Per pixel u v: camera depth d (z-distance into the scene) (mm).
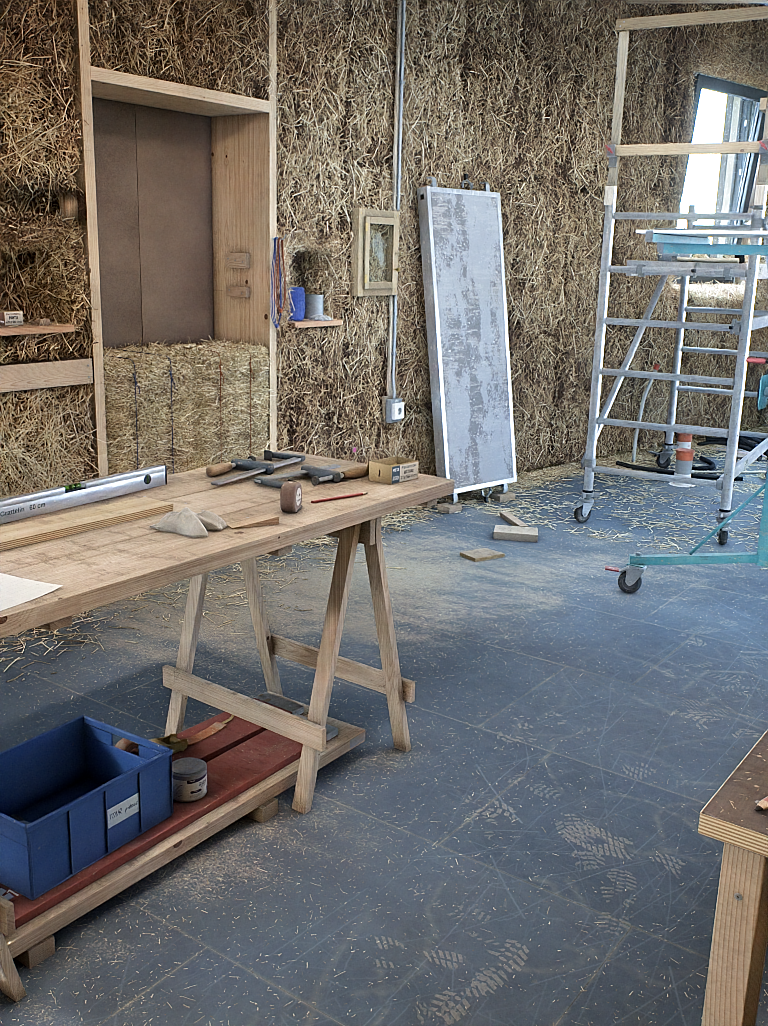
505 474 5816
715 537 5189
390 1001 1919
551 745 2941
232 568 4488
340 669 2943
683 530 5319
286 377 4823
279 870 2315
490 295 5650
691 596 4278
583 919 2172
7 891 2053
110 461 4021
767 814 1091
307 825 2499
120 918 2135
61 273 3720
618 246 6641
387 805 2599
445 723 3061
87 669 3381
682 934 2132
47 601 1753
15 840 2016
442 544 4945
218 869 2313
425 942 2086
